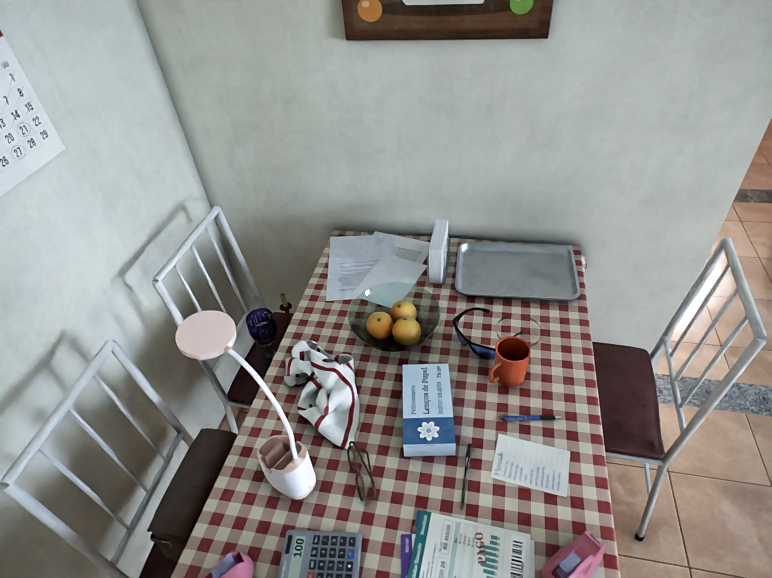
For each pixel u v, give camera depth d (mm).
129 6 1373
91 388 1349
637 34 1220
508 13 1223
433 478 1078
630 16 1198
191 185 1706
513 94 1364
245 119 1567
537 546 968
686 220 1513
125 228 1420
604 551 955
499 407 1194
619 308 1780
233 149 1647
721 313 1267
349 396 1190
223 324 888
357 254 1646
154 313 1573
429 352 1329
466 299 1464
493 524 1002
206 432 1306
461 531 992
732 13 1160
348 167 1609
